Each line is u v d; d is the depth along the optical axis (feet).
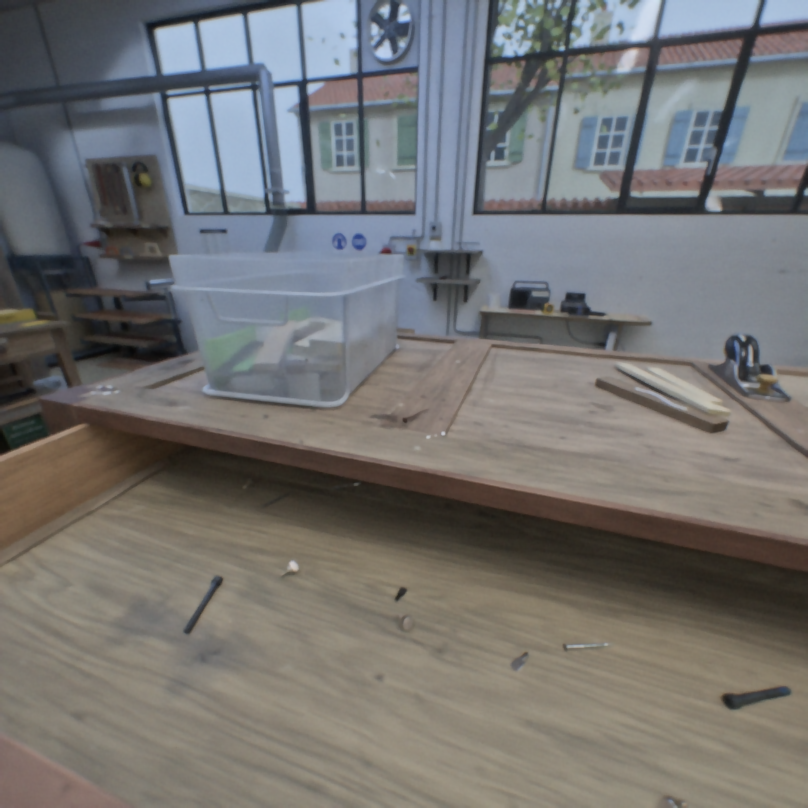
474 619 1.143
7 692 0.941
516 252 8.667
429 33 7.583
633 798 0.780
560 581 1.276
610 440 1.391
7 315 5.356
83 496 1.581
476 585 1.255
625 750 0.854
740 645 1.082
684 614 1.170
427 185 8.695
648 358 2.365
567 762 0.832
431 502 1.649
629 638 1.096
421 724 0.893
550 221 8.235
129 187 10.789
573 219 8.094
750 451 1.336
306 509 1.593
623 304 8.417
